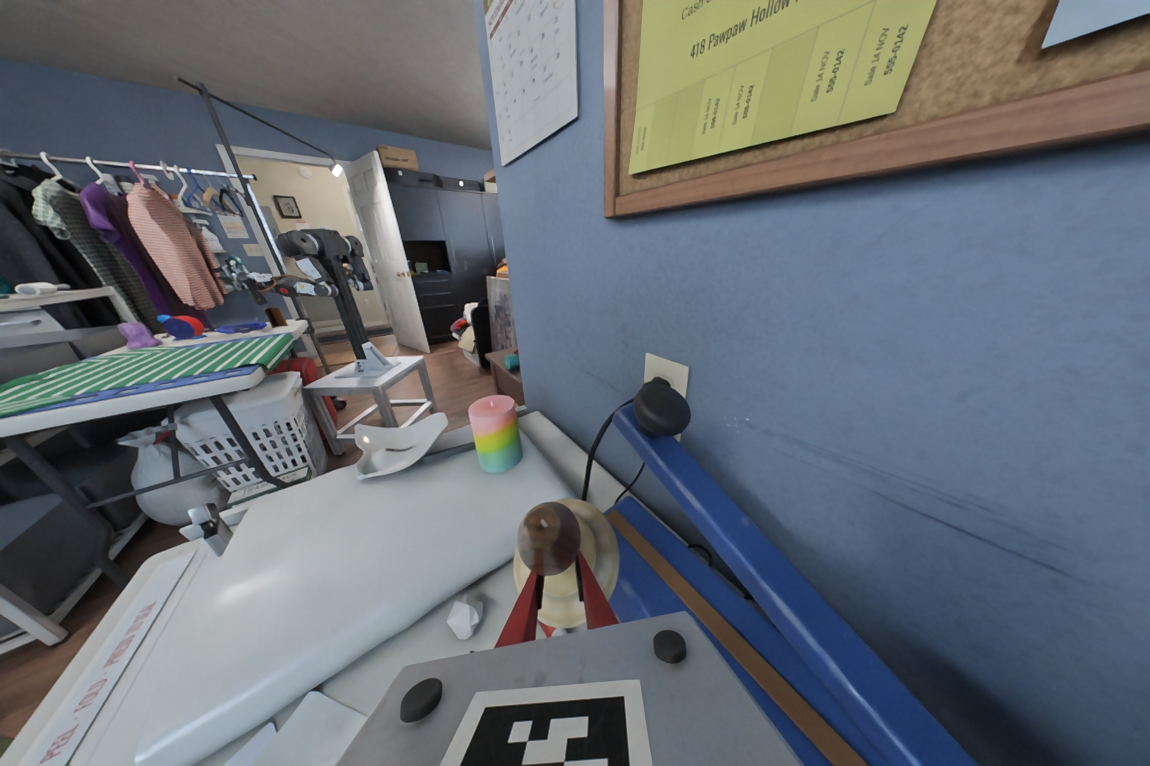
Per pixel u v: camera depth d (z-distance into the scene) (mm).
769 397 268
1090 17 113
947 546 196
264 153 2641
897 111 160
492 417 380
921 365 185
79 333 1343
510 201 598
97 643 284
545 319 606
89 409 764
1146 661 147
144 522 1249
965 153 142
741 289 264
